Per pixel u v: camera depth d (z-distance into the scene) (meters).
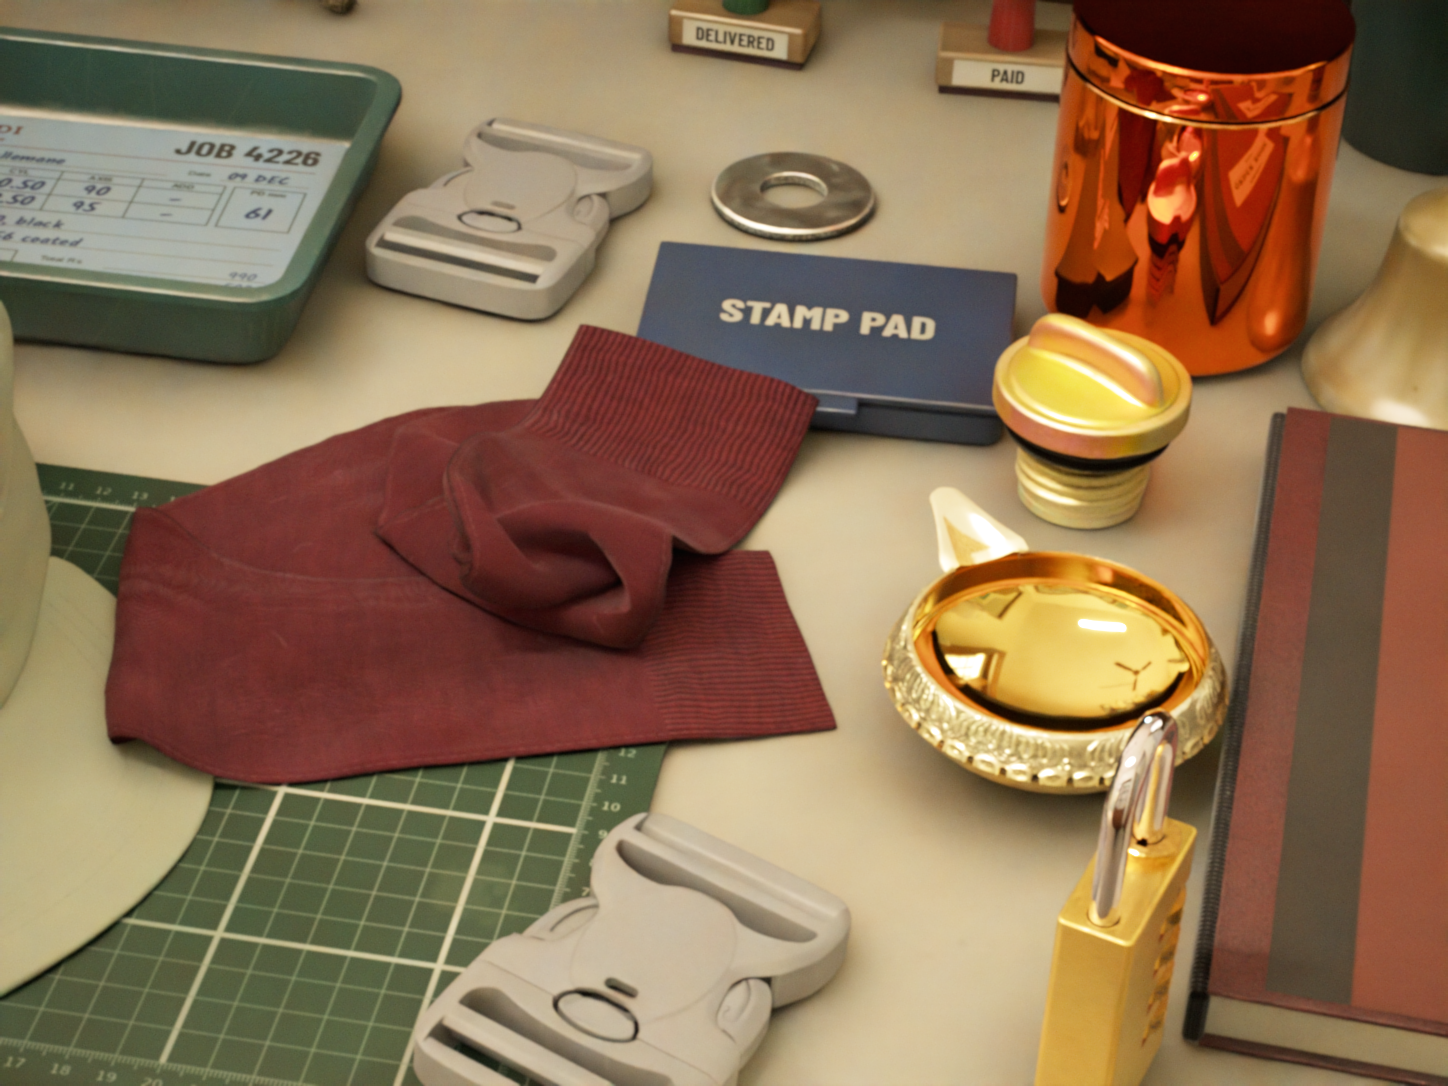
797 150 0.979
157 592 0.749
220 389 0.855
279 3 1.049
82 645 0.742
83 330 0.860
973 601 0.759
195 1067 0.643
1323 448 0.822
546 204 0.915
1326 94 0.833
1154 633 0.753
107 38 0.959
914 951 0.683
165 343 0.858
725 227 0.938
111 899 0.678
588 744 0.730
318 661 0.748
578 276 0.899
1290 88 0.822
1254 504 0.829
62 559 0.784
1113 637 0.757
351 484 0.811
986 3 1.070
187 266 0.891
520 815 0.711
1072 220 0.866
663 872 0.683
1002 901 0.698
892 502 0.823
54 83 0.963
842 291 0.882
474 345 0.878
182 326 0.853
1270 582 0.772
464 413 0.839
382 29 1.036
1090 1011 0.612
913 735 0.744
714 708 0.743
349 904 0.685
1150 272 0.855
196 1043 0.648
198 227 0.909
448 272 0.886
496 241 0.899
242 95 0.956
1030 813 0.723
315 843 0.701
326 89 0.951
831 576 0.795
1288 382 0.879
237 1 1.049
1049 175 0.972
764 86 1.013
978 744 0.706
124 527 0.796
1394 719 0.729
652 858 0.683
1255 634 0.757
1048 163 0.978
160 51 0.953
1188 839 0.623
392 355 0.873
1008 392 0.799
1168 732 0.593
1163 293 0.857
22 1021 0.652
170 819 0.701
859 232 0.939
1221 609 0.790
